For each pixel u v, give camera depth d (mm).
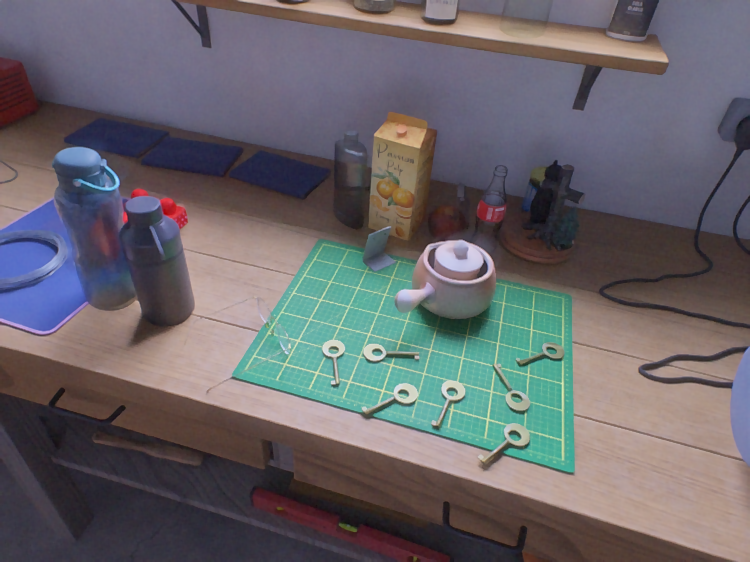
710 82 976
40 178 1124
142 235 721
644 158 1087
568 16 972
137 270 749
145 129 1308
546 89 1057
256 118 1278
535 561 1066
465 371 789
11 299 842
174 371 757
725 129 983
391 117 953
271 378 755
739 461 708
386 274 952
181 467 1239
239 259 962
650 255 1056
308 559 1411
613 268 1015
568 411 746
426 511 789
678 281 997
